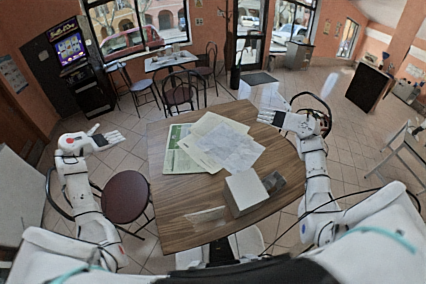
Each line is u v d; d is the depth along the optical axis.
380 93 1.785
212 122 0.779
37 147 1.450
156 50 2.268
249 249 0.608
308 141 0.438
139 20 1.908
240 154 0.629
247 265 0.085
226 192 0.455
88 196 0.299
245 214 0.447
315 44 3.551
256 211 0.451
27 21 0.735
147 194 0.778
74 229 0.859
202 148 0.654
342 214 0.134
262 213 0.443
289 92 2.714
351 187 1.200
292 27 3.078
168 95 1.563
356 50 4.608
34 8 0.696
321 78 3.429
